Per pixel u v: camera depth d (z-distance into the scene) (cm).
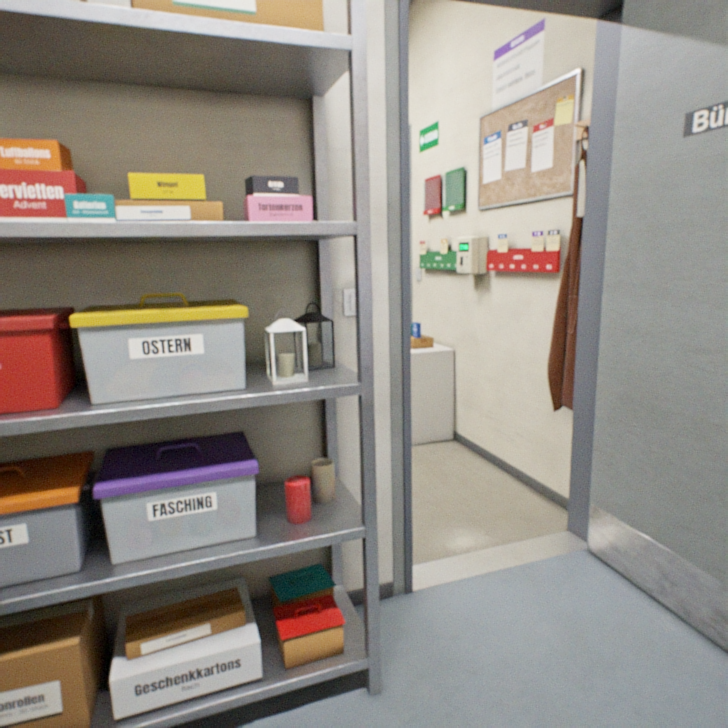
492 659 169.3
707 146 161.7
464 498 279.1
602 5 192.6
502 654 171.3
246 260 161.9
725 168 156.9
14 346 115.8
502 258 288.1
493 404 318.1
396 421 188.3
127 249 150.7
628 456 201.3
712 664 166.3
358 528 145.8
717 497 168.1
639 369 192.7
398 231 175.9
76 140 142.3
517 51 269.3
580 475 234.2
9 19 105.0
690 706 151.5
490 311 312.1
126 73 135.1
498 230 297.5
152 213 122.8
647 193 183.3
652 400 188.4
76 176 120.5
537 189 262.1
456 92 326.2
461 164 327.9
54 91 138.9
